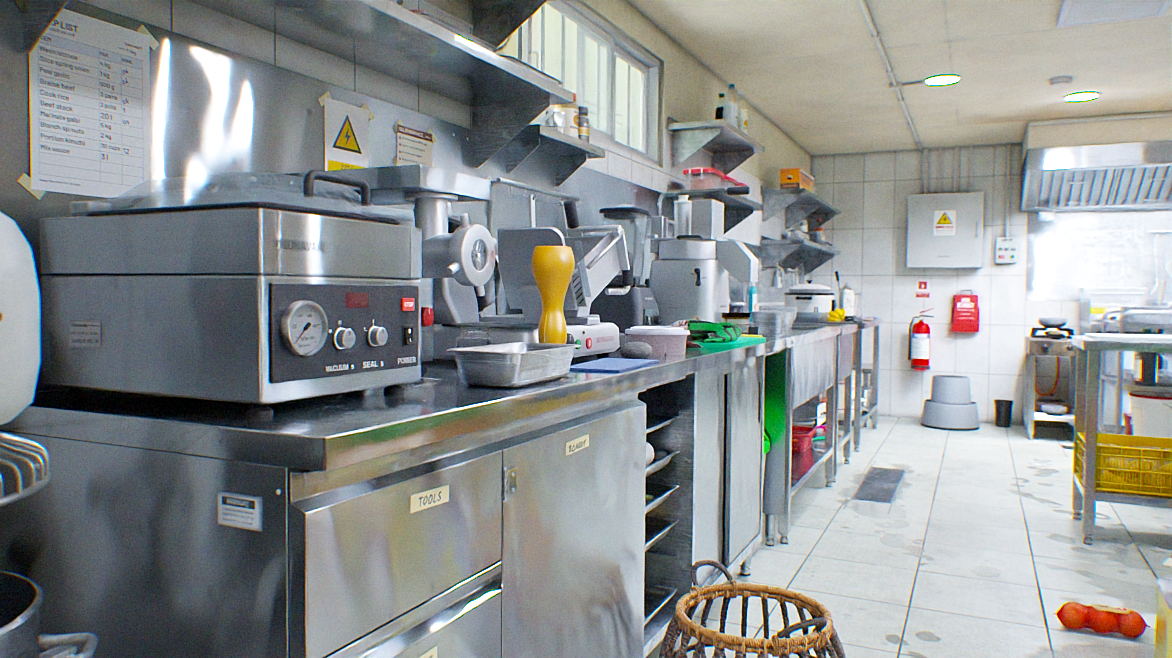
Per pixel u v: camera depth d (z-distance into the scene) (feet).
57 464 3.757
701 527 7.975
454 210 7.746
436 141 7.466
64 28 4.422
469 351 4.676
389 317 4.204
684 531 7.514
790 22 12.253
